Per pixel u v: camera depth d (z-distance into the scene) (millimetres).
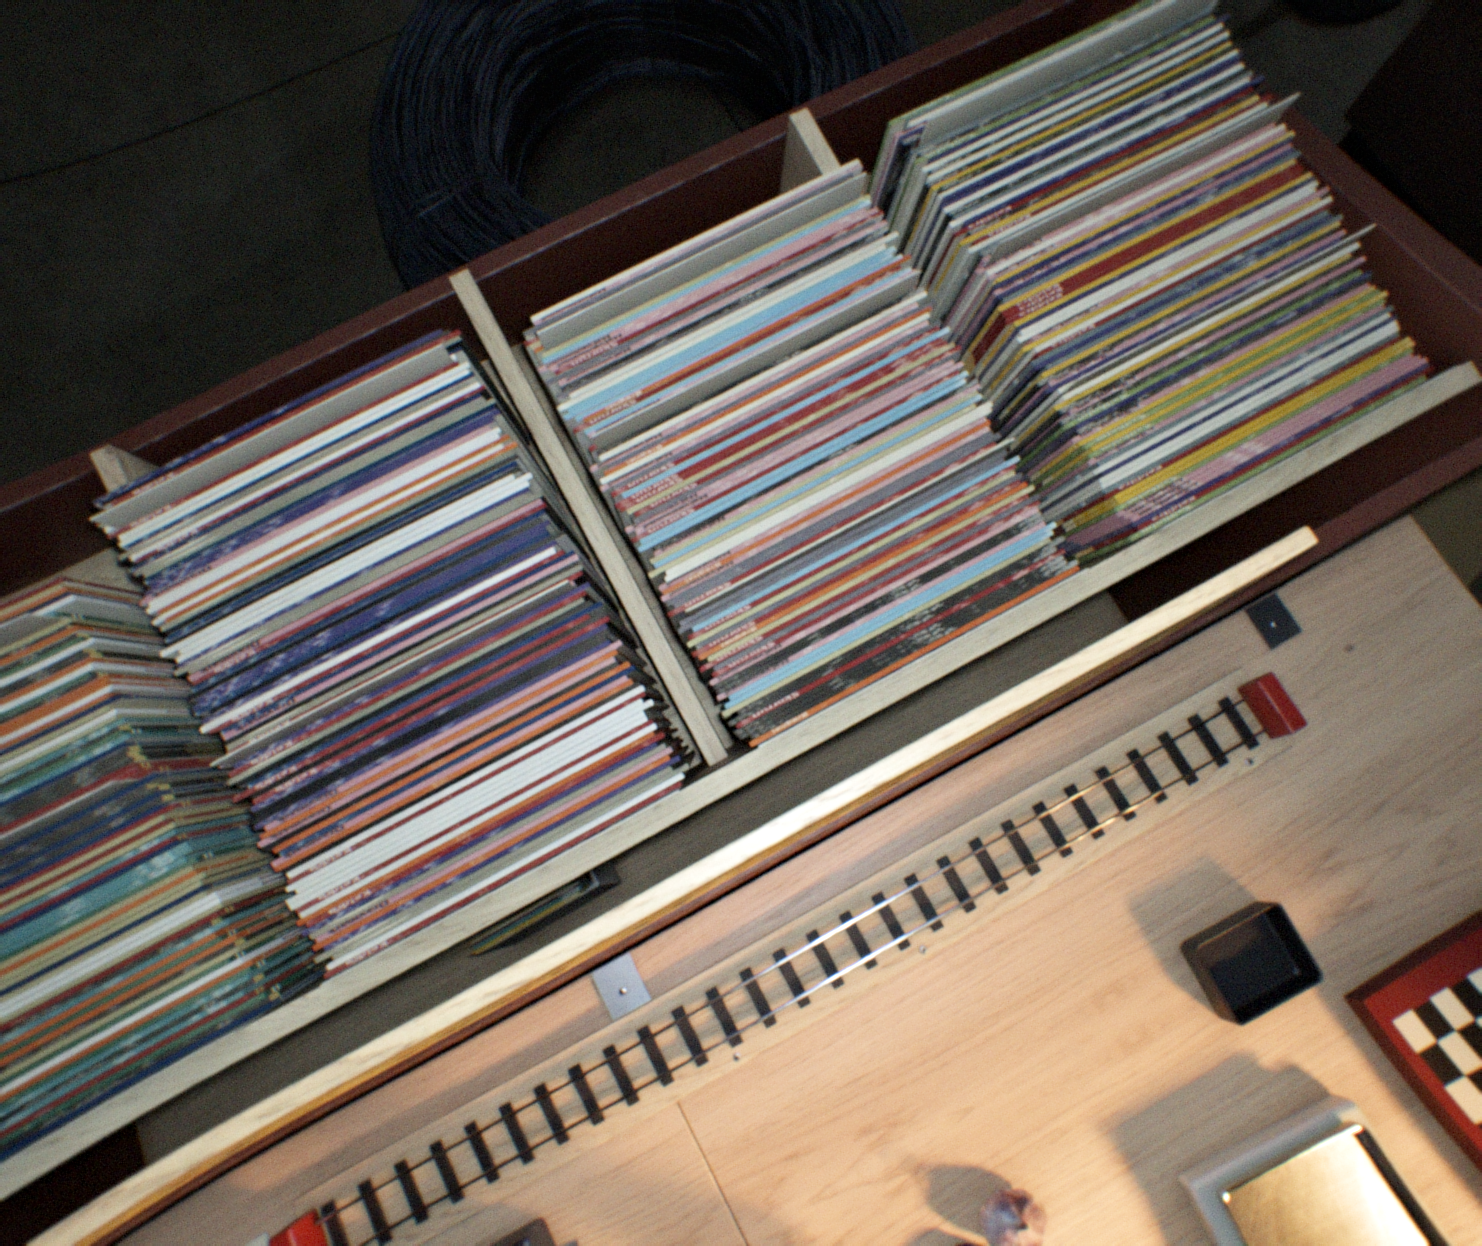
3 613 751
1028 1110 875
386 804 758
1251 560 541
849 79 1706
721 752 885
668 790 768
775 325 807
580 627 777
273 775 755
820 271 814
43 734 747
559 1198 868
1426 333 847
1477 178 1778
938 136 832
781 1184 866
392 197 1687
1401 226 835
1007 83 801
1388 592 984
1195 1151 863
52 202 2071
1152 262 833
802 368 808
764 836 512
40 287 2023
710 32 1914
